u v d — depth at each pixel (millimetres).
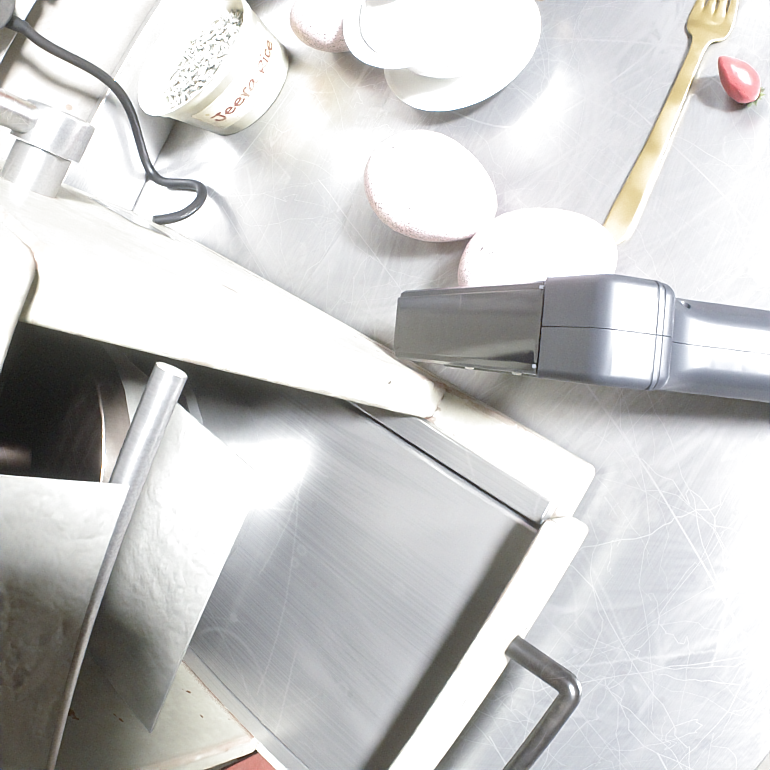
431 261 370
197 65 439
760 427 269
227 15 442
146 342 171
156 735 297
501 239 285
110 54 452
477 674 251
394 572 305
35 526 152
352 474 325
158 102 460
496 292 233
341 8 373
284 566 339
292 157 440
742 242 282
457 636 285
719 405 280
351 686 308
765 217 277
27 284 126
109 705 299
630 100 320
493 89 345
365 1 334
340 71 431
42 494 150
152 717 255
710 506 276
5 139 418
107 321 158
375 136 405
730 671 258
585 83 335
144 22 452
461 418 314
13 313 126
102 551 176
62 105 443
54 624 171
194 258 303
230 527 243
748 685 252
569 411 318
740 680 254
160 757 283
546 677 248
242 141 472
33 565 156
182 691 345
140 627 264
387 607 305
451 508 295
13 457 273
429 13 305
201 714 334
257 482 238
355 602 314
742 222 283
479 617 281
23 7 341
